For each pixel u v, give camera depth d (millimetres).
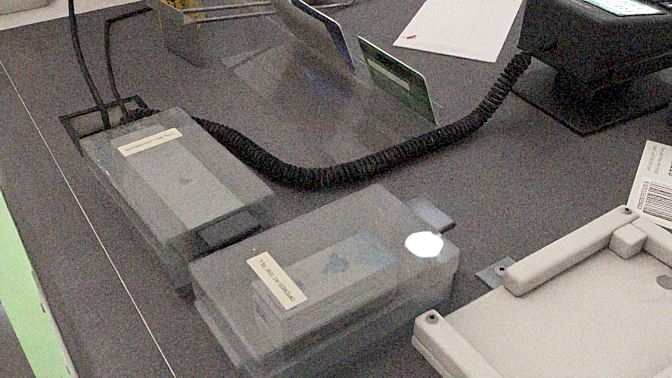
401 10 708
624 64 496
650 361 326
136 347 340
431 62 608
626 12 480
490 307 354
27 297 1297
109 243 404
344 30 664
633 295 362
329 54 562
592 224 389
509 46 637
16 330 1324
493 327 343
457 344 316
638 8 496
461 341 317
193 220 360
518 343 334
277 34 655
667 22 492
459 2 712
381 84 550
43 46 629
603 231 384
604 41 467
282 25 673
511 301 357
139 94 555
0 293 1257
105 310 361
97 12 697
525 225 421
